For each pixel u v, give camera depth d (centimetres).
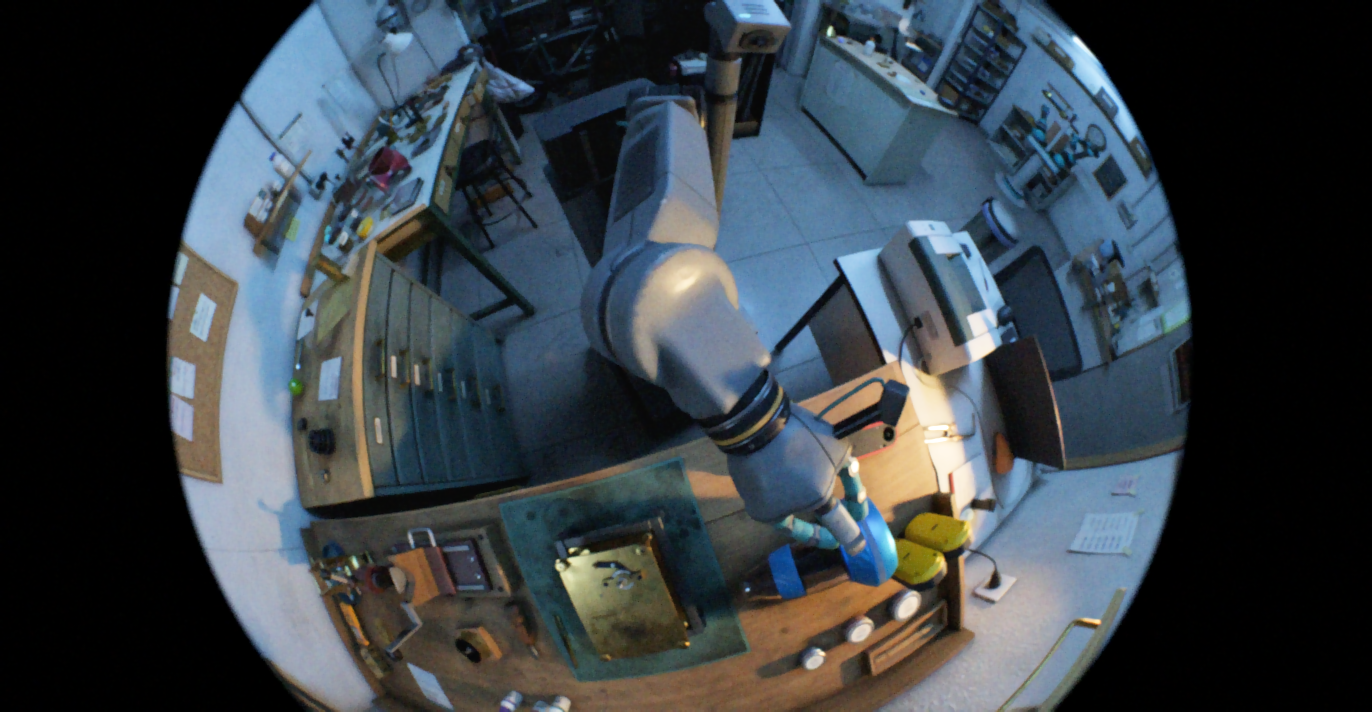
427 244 142.7
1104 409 55.5
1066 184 120.2
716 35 25.7
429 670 30.3
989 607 29.0
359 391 47.1
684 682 34.2
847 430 18.8
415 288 80.2
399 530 40.1
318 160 49.5
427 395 76.6
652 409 110.4
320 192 56.5
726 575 39.9
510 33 134.2
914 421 45.0
